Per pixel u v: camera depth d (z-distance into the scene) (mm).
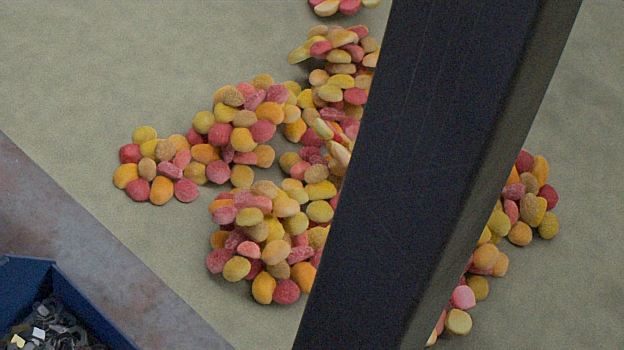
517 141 314
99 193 943
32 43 1078
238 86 946
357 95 952
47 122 1004
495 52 262
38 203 684
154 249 900
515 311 834
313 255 855
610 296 835
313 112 972
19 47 1075
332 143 893
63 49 1070
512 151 317
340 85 970
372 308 381
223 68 1041
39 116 1009
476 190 307
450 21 271
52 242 663
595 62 1031
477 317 833
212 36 1073
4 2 1124
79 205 681
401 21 288
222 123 933
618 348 799
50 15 1106
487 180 312
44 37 1083
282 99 922
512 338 817
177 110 1006
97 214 928
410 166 320
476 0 258
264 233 845
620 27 1069
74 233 667
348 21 1081
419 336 405
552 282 850
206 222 916
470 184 301
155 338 613
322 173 903
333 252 384
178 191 929
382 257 359
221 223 856
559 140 958
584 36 1058
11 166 706
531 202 858
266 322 845
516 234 870
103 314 584
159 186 930
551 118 978
